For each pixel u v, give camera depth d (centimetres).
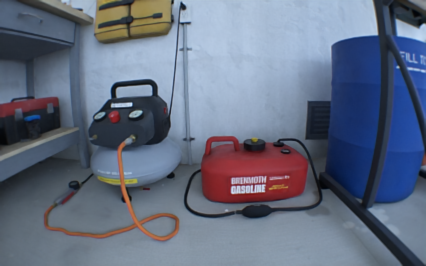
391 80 37.1
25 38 47.1
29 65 78.8
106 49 91.5
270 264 37.9
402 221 39.9
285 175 62.5
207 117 99.5
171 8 86.2
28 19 43.7
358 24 89.2
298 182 64.4
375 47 47.2
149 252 41.7
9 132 48.6
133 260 38.0
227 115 99.4
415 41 38.2
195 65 94.4
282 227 51.3
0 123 45.6
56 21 60.5
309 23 90.0
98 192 69.0
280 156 66.3
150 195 70.7
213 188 64.6
